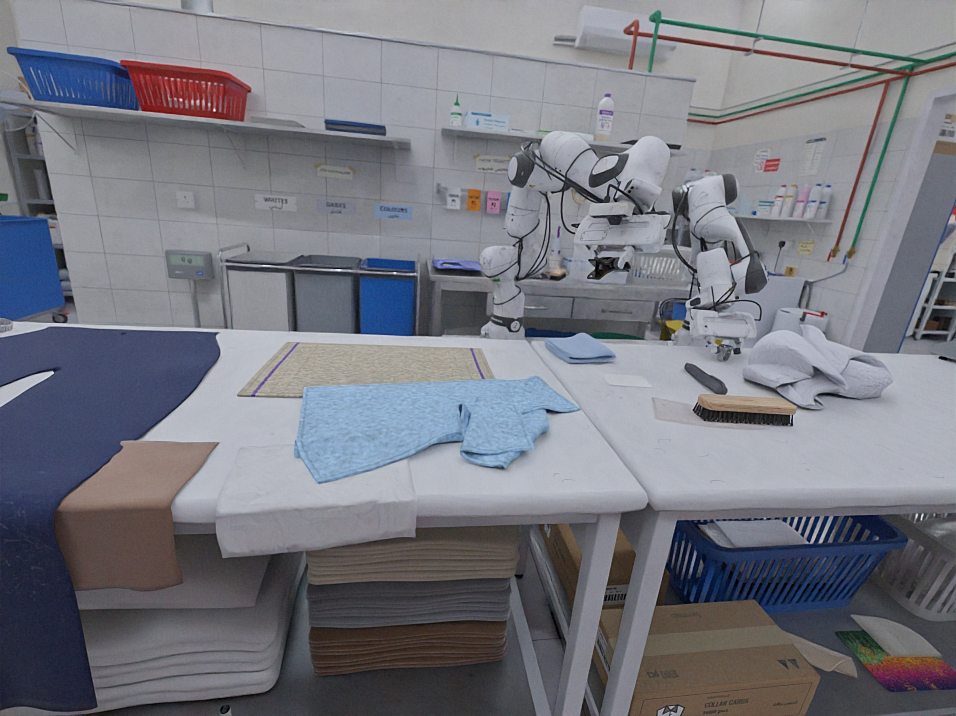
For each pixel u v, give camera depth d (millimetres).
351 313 2428
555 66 2578
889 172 3240
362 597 976
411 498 600
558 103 2642
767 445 835
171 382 876
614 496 652
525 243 1596
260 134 2453
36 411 735
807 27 3962
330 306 2395
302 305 2375
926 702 1057
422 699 976
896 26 3222
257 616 928
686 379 1147
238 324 2362
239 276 2287
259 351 1098
